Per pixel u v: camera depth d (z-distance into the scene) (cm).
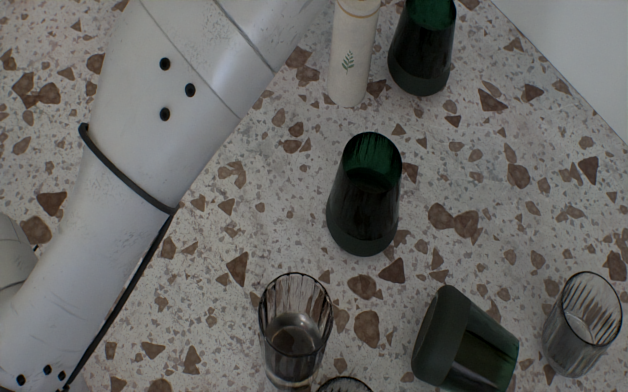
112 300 46.1
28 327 41.4
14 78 96.5
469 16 109.8
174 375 79.9
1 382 41.7
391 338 84.5
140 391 78.7
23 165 90.3
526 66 106.3
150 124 41.3
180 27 40.7
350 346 83.6
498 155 98.2
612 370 85.1
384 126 98.5
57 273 41.4
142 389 78.8
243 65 42.2
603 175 98.5
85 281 42.6
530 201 95.2
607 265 91.8
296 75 101.1
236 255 87.5
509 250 91.5
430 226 92.0
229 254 87.5
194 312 83.6
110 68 41.8
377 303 86.4
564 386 83.6
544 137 100.5
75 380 54.3
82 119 94.4
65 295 42.1
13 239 46.1
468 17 109.7
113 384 78.7
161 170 42.4
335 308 85.6
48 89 96.1
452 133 99.1
